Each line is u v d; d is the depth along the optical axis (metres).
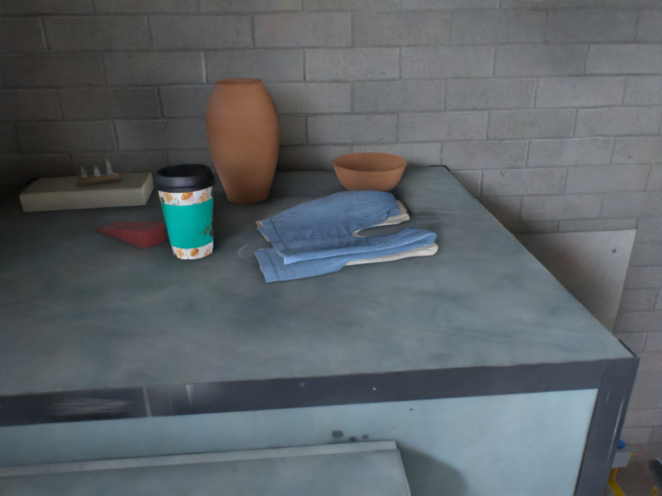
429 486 0.655
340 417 0.601
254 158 1.031
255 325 0.670
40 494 0.551
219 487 0.557
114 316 0.694
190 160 1.326
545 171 1.412
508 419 0.622
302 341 0.637
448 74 1.293
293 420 0.597
